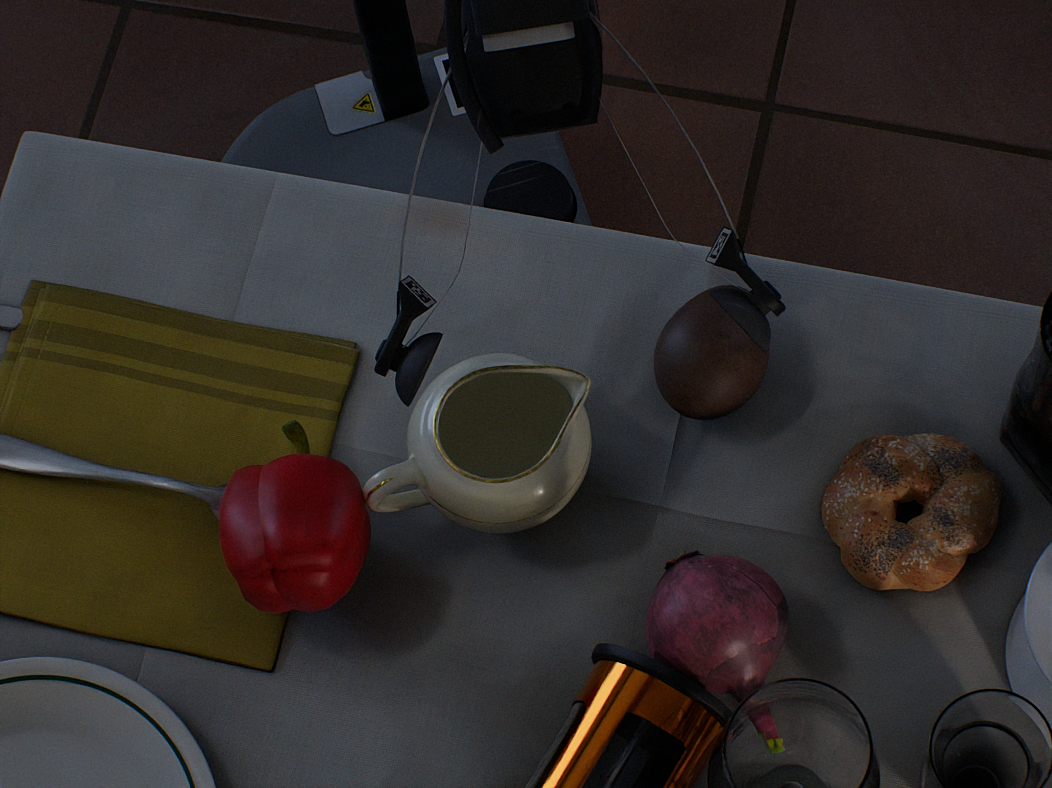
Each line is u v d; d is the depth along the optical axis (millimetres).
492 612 1368
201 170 1478
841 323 1418
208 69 2367
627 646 1356
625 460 1396
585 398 1324
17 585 1387
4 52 2389
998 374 1401
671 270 1436
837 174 2287
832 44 2337
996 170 2280
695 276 1434
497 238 1450
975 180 2277
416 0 2382
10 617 1383
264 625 1369
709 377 1353
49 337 1442
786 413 1400
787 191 2284
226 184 1473
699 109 2321
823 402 1401
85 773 1341
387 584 1377
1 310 1450
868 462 1358
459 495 1318
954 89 2312
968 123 2299
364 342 1431
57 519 1401
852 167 2289
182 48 2377
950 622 1350
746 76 2330
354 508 1321
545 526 1384
